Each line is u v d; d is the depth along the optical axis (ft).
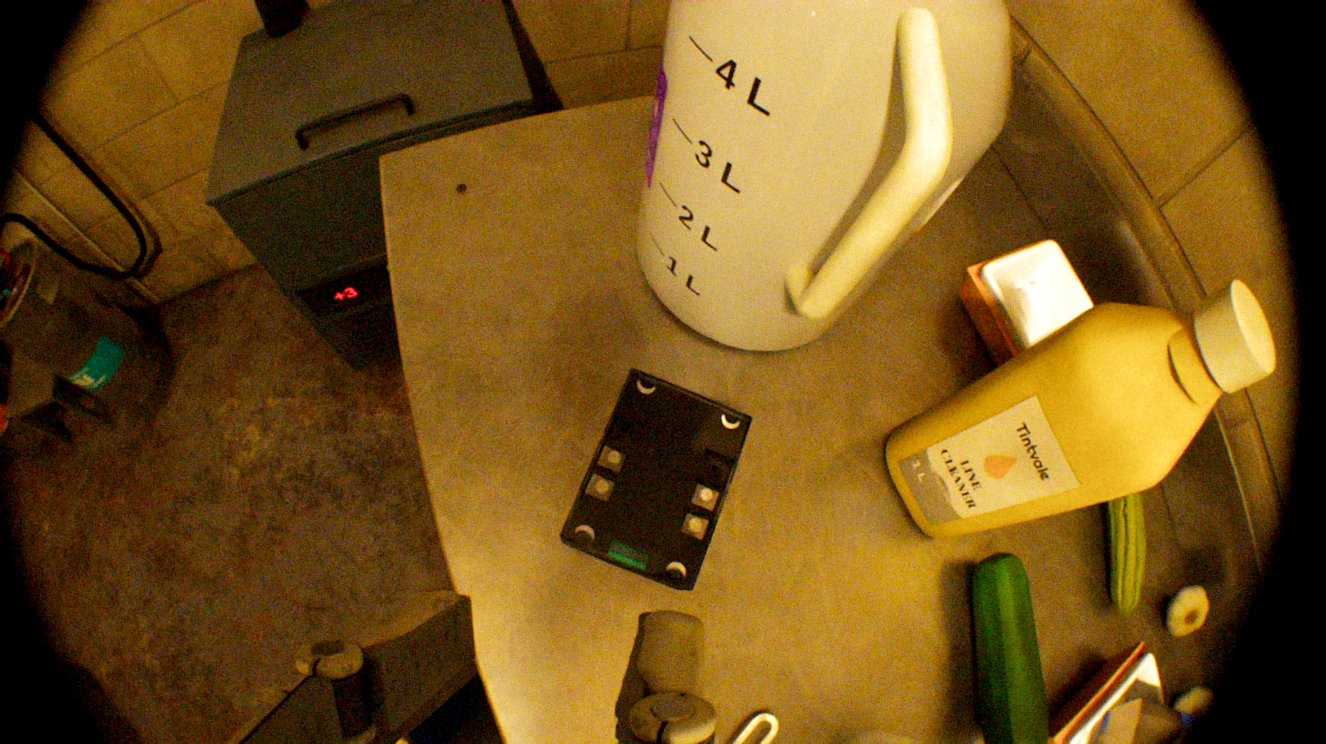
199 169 3.133
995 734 0.804
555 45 3.594
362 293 3.039
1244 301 0.373
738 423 0.989
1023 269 1.239
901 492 1.084
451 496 1.024
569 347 1.161
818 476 1.107
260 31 2.382
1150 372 0.493
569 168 1.339
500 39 2.378
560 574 0.991
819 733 0.906
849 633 0.988
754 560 1.032
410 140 2.181
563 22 3.421
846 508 1.086
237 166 1.990
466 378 1.115
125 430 3.616
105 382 3.047
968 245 1.392
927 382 1.213
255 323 4.151
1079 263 1.369
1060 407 0.628
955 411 0.880
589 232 1.272
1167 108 0.925
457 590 0.959
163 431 3.681
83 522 3.220
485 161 1.328
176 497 3.500
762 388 1.168
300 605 3.377
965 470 0.867
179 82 2.439
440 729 1.345
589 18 3.457
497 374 1.125
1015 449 0.735
